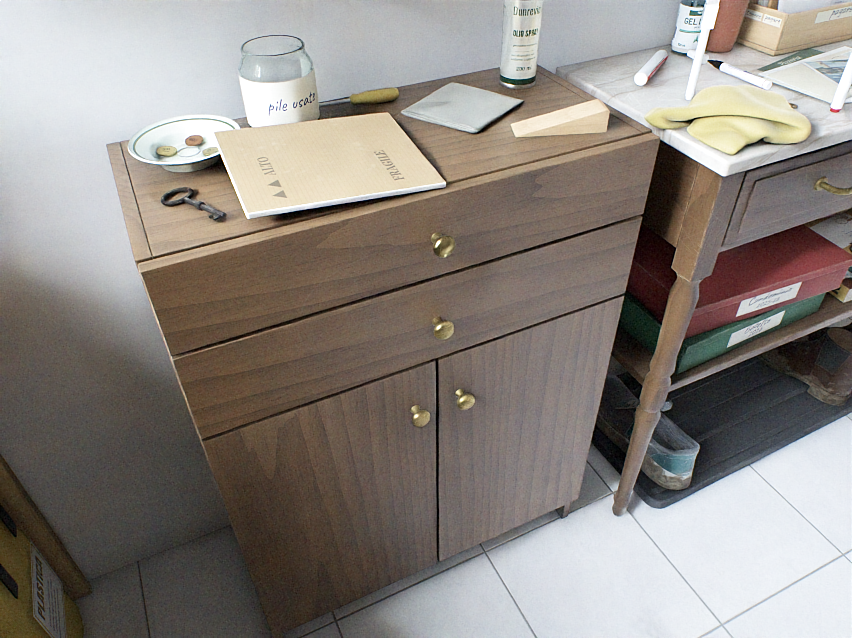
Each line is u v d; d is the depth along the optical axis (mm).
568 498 1242
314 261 672
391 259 715
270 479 840
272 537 913
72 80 749
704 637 1142
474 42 939
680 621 1164
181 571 1251
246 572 1248
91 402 1013
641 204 841
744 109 790
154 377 1037
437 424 932
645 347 1170
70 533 1152
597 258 866
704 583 1216
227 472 798
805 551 1261
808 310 1217
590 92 960
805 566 1238
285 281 671
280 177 676
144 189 706
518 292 837
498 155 752
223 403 731
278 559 950
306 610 1066
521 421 1016
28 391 955
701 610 1178
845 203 981
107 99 776
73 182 814
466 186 704
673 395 1561
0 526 939
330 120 778
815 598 1192
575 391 1033
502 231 763
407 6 867
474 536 1168
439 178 702
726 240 902
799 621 1161
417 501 1020
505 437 1023
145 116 805
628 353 1161
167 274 609
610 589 1211
